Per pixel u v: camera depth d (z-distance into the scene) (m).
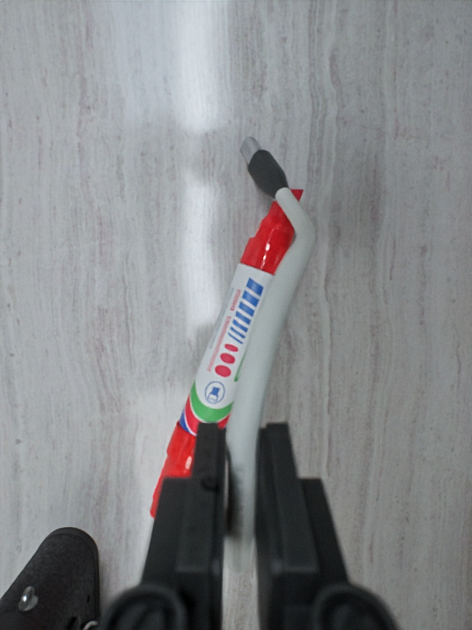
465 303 0.204
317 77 0.195
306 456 0.210
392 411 0.208
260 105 0.196
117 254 0.202
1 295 0.204
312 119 0.197
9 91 0.196
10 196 0.200
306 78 0.195
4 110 0.197
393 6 0.193
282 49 0.194
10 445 0.210
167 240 0.201
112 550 0.214
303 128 0.197
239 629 0.217
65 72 0.195
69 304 0.204
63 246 0.202
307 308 0.204
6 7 0.193
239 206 0.200
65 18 0.193
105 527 0.213
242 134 0.198
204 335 0.205
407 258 0.202
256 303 0.182
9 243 0.202
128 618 0.057
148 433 0.209
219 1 0.193
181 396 0.208
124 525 0.213
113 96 0.196
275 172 0.174
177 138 0.198
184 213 0.200
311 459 0.210
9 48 0.194
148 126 0.197
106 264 0.202
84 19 0.193
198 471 0.081
